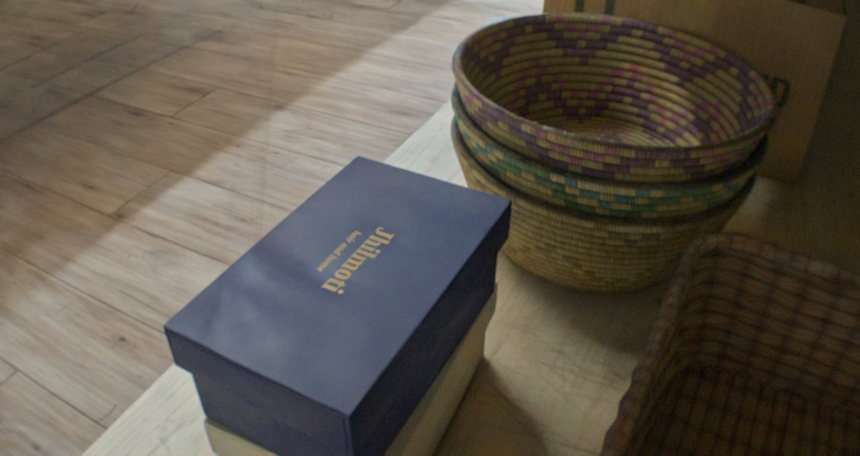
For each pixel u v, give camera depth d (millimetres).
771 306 435
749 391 452
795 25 594
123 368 720
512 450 420
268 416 315
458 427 435
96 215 953
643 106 627
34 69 1398
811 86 618
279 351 301
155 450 409
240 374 297
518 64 617
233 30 1558
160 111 1220
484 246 376
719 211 468
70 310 790
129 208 969
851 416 430
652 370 335
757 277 434
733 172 457
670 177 442
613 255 482
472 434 430
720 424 430
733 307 449
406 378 321
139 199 988
